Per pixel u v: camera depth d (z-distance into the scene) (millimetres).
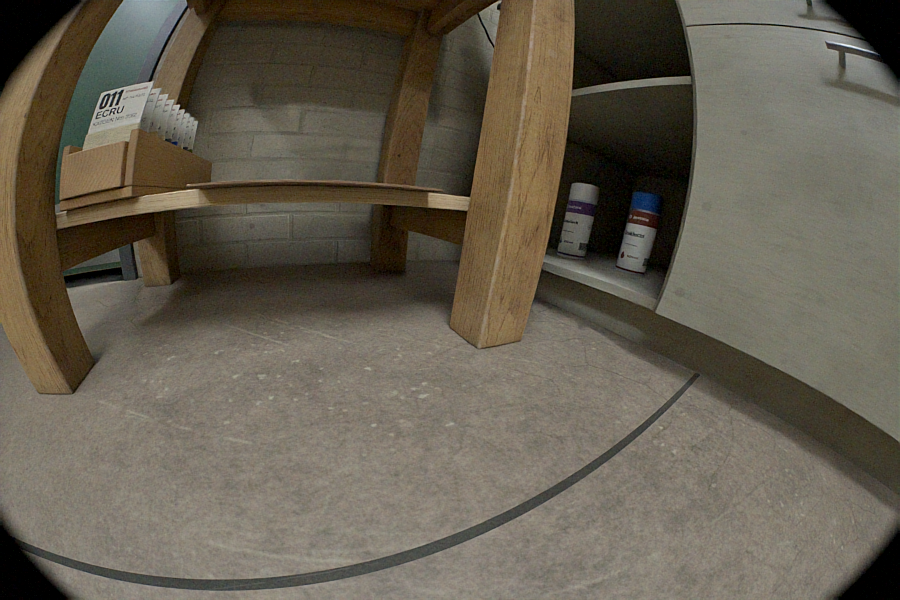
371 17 329
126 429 113
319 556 86
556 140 253
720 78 143
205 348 251
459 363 304
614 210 847
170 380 186
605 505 132
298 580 66
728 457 154
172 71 198
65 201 85
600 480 155
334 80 453
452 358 313
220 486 110
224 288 436
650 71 474
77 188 87
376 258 643
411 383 259
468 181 757
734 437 179
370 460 164
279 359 262
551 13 159
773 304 182
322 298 445
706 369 299
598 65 538
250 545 78
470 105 637
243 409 183
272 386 220
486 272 306
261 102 405
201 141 383
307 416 194
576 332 420
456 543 108
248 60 321
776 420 189
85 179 90
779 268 172
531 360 325
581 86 556
